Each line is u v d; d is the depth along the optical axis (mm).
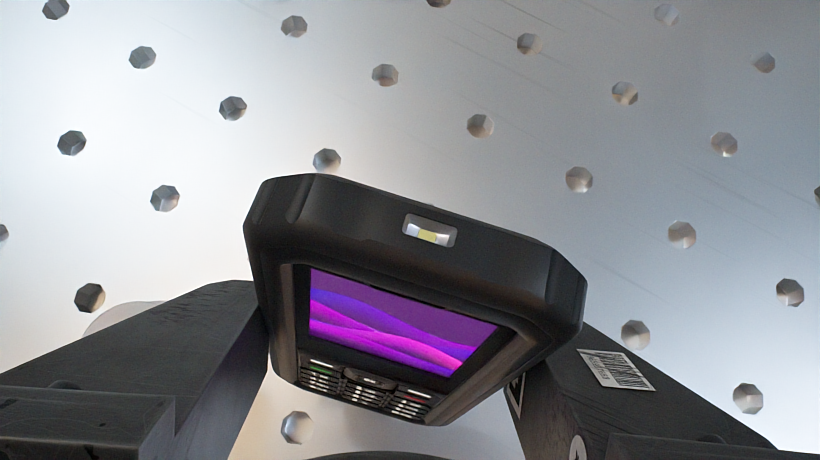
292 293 126
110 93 281
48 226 261
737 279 265
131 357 113
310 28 294
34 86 280
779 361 255
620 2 305
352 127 280
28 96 279
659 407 115
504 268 102
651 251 267
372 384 177
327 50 291
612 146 282
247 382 140
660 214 273
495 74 290
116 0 295
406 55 292
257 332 146
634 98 294
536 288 101
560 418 115
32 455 76
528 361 122
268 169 272
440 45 294
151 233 262
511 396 156
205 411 106
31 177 268
